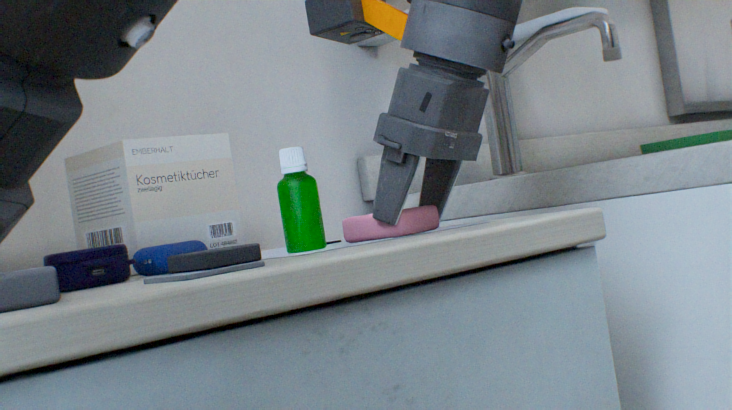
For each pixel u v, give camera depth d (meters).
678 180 0.946
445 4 0.759
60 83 0.340
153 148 0.875
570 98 1.627
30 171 0.348
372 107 1.329
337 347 0.626
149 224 0.863
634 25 1.782
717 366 0.936
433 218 0.836
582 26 1.236
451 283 0.702
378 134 0.771
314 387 0.611
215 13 1.177
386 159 0.785
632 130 1.698
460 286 0.708
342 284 0.622
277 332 0.597
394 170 0.781
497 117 1.342
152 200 0.868
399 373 0.659
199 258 0.617
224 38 1.181
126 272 0.734
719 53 1.977
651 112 1.785
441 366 0.686
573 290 0.794
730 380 0.927
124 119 1.080
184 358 0.553
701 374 0.949
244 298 0.572
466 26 0.757
